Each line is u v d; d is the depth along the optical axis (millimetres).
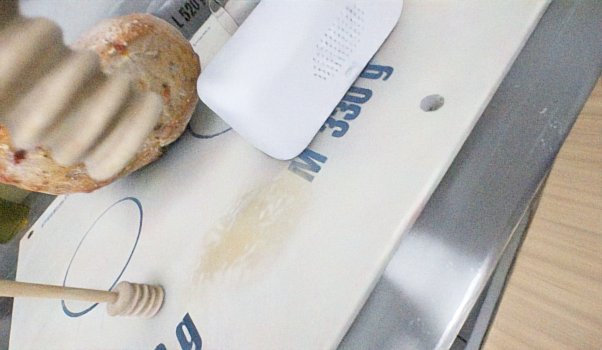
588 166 229
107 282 215
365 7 149
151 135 198
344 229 133
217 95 128
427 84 150
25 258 329
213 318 147
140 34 172
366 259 121
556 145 116
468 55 146
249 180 187
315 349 113
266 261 147
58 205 361
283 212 157
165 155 272
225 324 141
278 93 132
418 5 186
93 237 265
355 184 142
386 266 123
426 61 158
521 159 119
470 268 110
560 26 140
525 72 137
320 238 137
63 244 293
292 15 128
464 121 129
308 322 120
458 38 155
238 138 220
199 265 172
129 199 264
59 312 230
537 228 227
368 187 138
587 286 196
